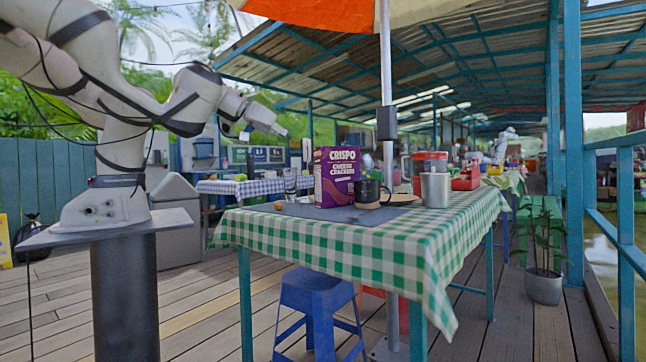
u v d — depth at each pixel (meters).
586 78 6.473
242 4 1.846
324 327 0.927
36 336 1.454
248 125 0.770
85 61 0.521
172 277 2.172
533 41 4.558
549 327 1.400
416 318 0.579
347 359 0.975
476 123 15.380
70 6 0.480
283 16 1.984
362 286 1.543
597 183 7.229
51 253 2.893
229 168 4.717
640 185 6.050
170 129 0.634
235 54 4.130
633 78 6.073
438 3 1.898
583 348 1.240
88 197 0.711
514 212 3.117
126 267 0.733
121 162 0.745
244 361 0.981
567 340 1.298
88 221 0.706
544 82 7.057
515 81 7.137
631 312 1.067
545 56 5.078
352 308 1.636
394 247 0.567
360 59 5.147
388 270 0.575
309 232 0.714
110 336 0.720
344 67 5.425
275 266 2.339
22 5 0.450
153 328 0.793
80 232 0.666
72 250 2.978
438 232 0.599
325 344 0.920
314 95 6.893
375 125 11.235
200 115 0.652
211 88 0.642
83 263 2.564
